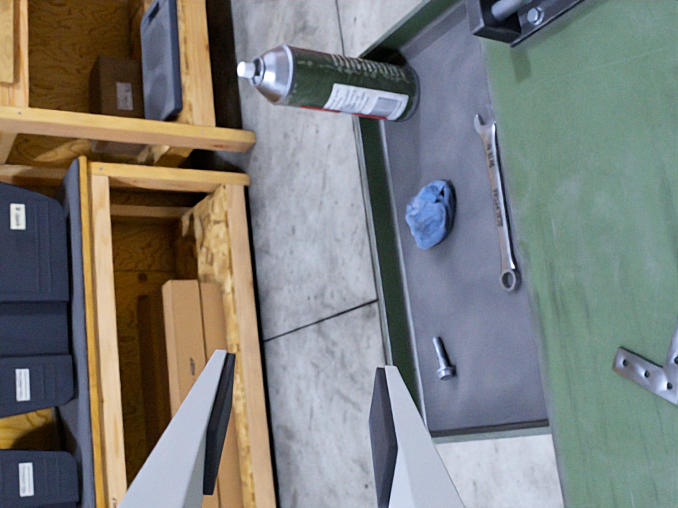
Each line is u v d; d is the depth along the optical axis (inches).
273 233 89.43
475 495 59.20
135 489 4.45
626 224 22.56
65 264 82.63
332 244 78.12
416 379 33.95
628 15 22.56
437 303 32.98
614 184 22.95
